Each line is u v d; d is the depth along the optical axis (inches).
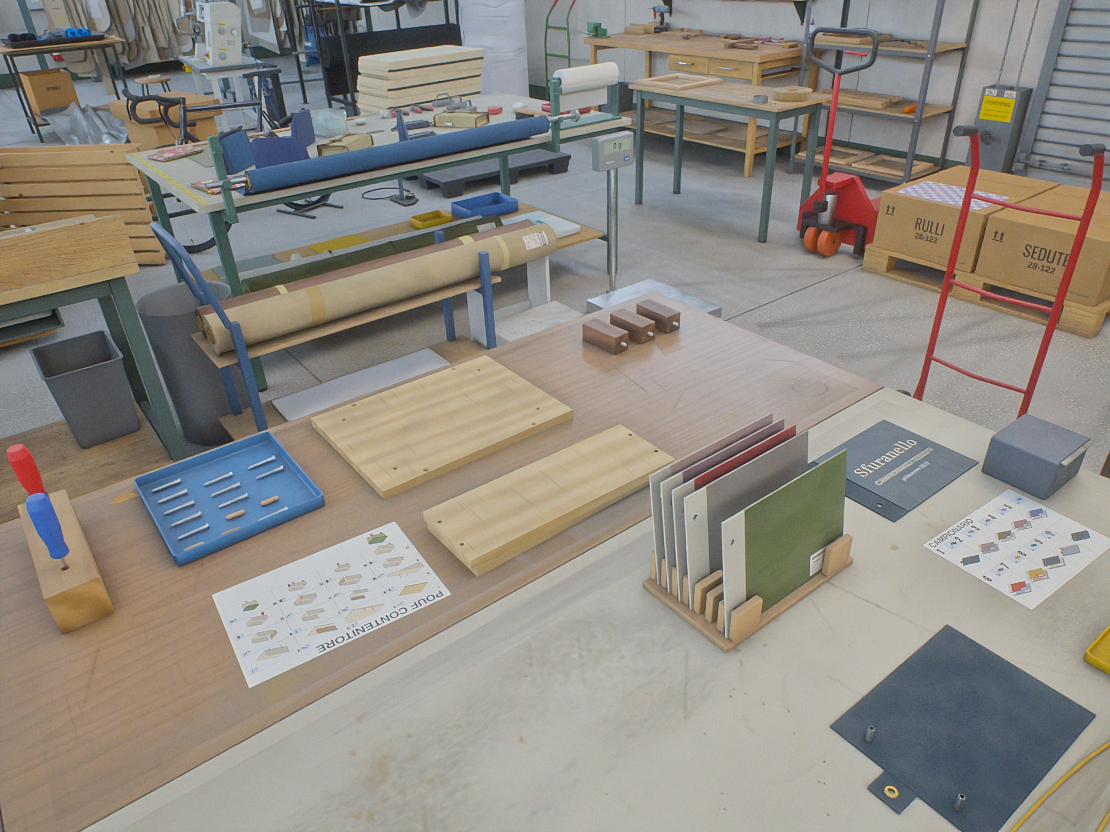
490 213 185.27
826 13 235.01
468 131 134.53
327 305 108.00
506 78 319.88
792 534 42.74
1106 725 36.92
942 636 41.70
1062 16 185.28
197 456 57.68
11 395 139.61
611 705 38.92
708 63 239.20
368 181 133.90
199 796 35.58
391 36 334.77
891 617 43.13
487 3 304.98
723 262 181.65
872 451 56.44
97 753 37.70
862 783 34.90
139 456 106.70
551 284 174.22
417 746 37.36
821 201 175.20
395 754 37.04
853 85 236.07
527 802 34.74
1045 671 39.67
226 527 51.84
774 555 42.26
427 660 41.79
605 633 42.92
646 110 297.40
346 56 305.54
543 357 71.19
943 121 218.72
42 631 44.65
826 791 34.64
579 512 50.45
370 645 42.83
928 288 163.69
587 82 151.37
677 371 67.98
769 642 41.95
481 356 70.26
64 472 104.09
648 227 205.02
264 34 398.46
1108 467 92.66
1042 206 152.52
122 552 50.26
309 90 418.63
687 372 67.76
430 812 34.51
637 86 204.47
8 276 84.50
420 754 36.98
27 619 45.50
